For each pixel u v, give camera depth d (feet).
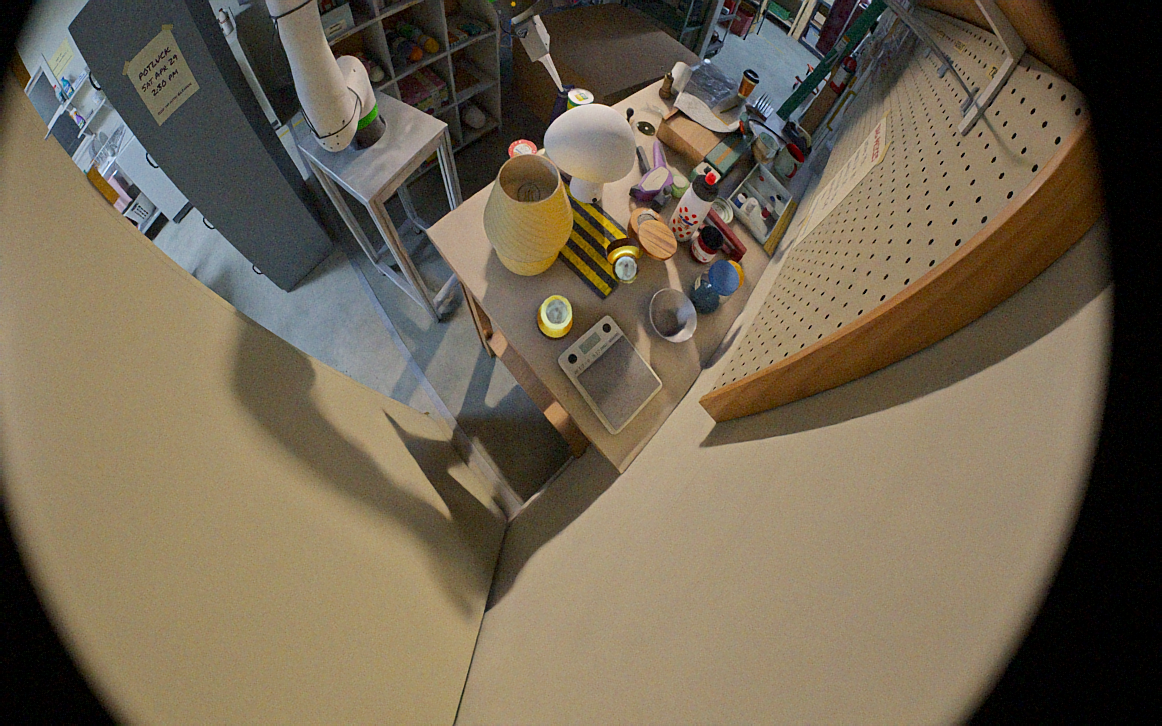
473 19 5.332
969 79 0.310
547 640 0.882
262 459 0.822
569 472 3.900
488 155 6.942
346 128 2.242
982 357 0.226
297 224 4.765
